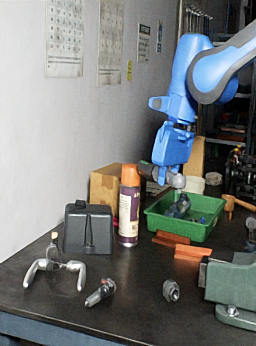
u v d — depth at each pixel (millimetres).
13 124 1398
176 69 1240
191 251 1466
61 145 1712
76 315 1080
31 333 1098
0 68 1312
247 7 6559
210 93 1121
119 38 2180
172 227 1604
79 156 1874
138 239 1562
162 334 1035
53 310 1092
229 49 1106
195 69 1128
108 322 1062
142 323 1070
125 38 2267
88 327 1037
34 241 1472
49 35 1550
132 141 2525
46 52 1541
